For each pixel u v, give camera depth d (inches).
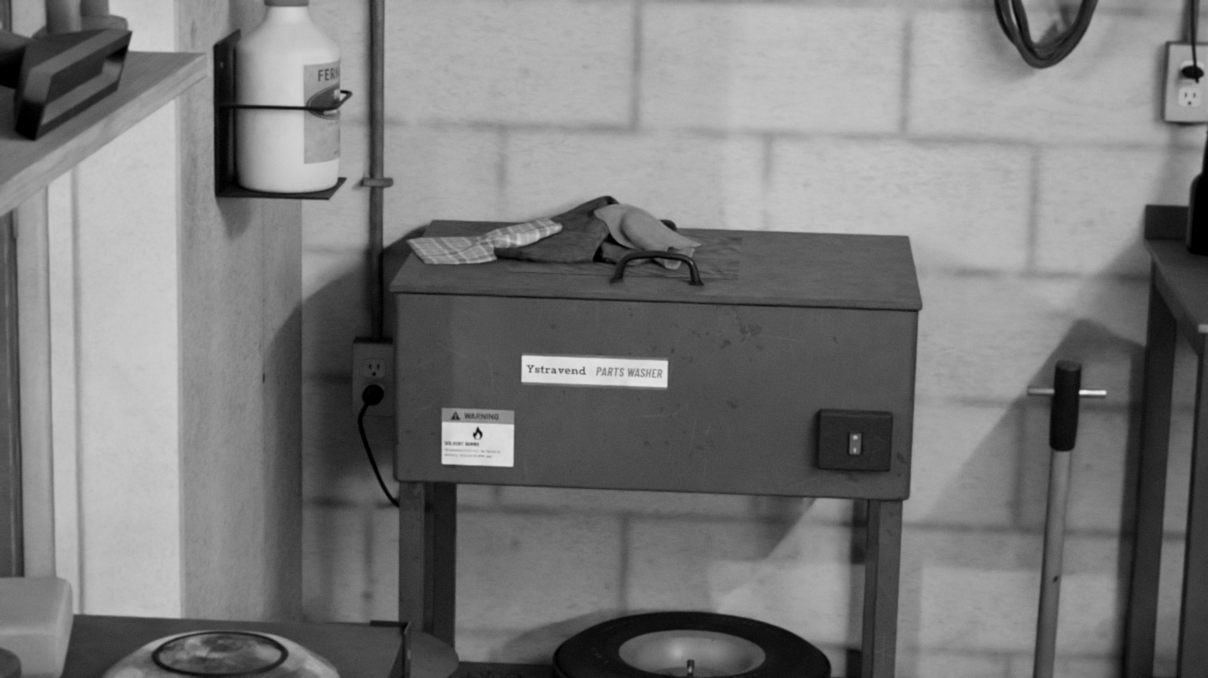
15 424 143.38
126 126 85.13
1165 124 173.75
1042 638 154.90
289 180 150.22
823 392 158.01
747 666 172.90
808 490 159.28
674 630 175.68
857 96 174.54
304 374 180.54
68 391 142.69
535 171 176.79
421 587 162.74
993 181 175.16
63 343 142.16
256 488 165.82
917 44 173.63
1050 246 175.81
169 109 139.73
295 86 149.18
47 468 144.13
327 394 180.73
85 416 143.41
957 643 181.72
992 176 175.10
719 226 176.82
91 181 140.76
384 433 181.05
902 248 170.93
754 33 174.10
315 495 182.23
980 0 172.81
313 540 182.89
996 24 173.07
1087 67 173.29
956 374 177.93
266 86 149.16
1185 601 155.28
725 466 159.27
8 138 78.70
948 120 174.52
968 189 175.36
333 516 182.46
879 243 172.27
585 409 159.06
